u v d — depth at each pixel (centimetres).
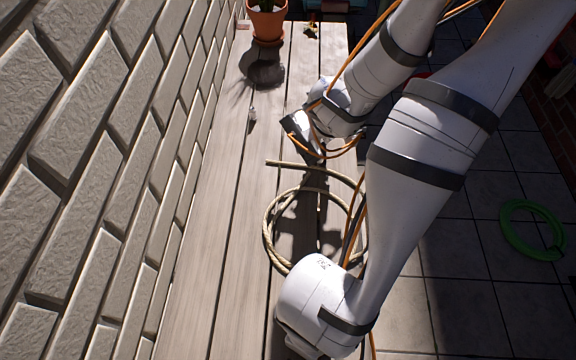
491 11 248.5
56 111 34.6
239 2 124.2
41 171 33.1
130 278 51.5
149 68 54.7
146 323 57.6
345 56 109.4
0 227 28.7
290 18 257.3
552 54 177.3
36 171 32.5
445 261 147.5
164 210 62.9
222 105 96.1
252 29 117.9
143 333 57.0
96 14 40.5
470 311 135.5
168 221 65.0
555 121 180.9
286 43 113.3
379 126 193.5
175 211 69.4
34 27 31.6
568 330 131.6
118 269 48.0
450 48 236.4
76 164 37.8
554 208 163.1
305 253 70.8
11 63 29.1
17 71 29.7
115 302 47.5
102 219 43.8
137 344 55.0
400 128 29.2
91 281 41.6
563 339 129.8
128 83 48.5
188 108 73.8
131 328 52.2
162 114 60.2
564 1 25.6
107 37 42.7
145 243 56.1
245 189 79.8
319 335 33.7
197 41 78.8
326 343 33.6
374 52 39.4
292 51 110.8
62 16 34.8
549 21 26.1
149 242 57.7
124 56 47.4
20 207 30.7
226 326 62.5
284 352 60.1
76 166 37.8
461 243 152.3
